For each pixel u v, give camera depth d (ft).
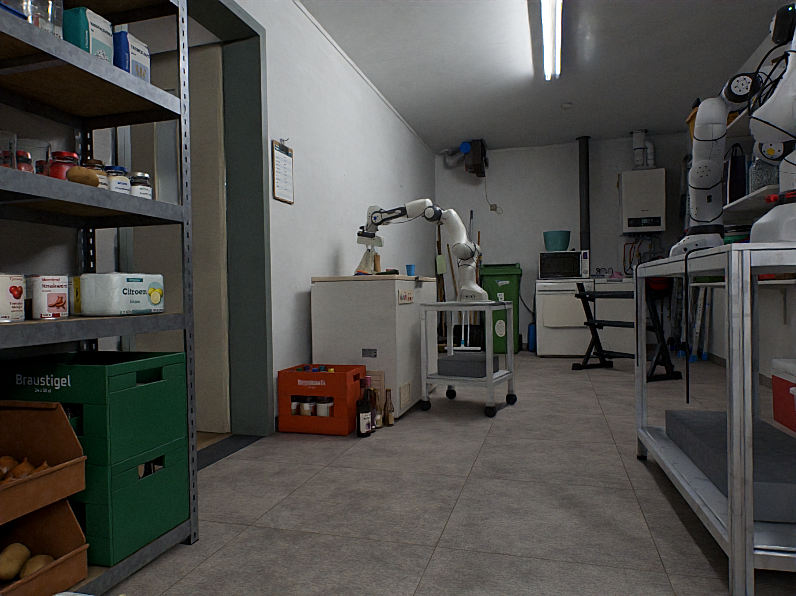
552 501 6.290
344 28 11.960
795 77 4.498
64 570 4.042
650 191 19.903
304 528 5.690
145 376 5.404
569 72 14.628
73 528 4.259
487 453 8.184
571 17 11.662
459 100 16.624
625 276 20.338
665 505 6.113
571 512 5.971
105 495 4.375
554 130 19.958
